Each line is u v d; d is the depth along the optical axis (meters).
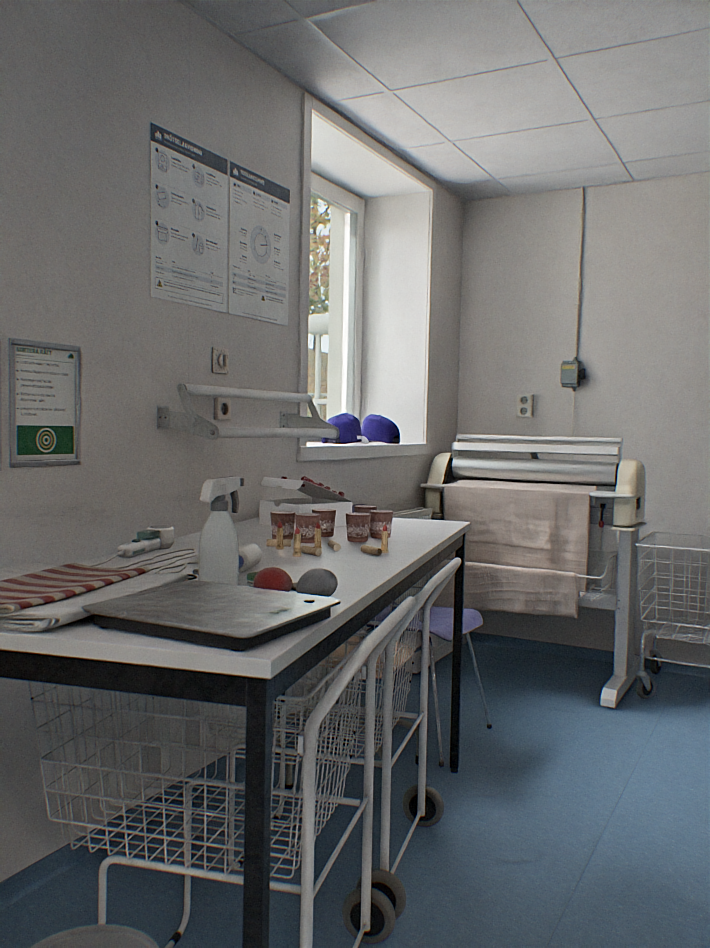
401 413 4.255
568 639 4.378
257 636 1.186
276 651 1.179
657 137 3.516
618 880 2.224
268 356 2.952
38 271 2.057
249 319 2.841
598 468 3.845
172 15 2.440
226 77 2.672
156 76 2.392
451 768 2.894
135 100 2.323
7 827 2.058
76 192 2.151
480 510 3.964
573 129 3.435
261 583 1.498
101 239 2.233
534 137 3.534
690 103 3.152
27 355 2.036
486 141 3.592
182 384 2.404
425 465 4.246
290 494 3.124
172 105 2.456
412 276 4.192
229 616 1.247
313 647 1.355
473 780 2.822
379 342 4.295
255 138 2.824
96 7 2.186
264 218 2.886
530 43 2.683
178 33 2.466
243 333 2.814
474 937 1.962
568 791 2.756
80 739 2.253
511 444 4.038
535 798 2.698
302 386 3.136
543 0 2.418
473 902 2.104
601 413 4.246
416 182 3.990
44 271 2.073
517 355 4.437
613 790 2.773
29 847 2.121
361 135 3.451
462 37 2.650
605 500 3.756
